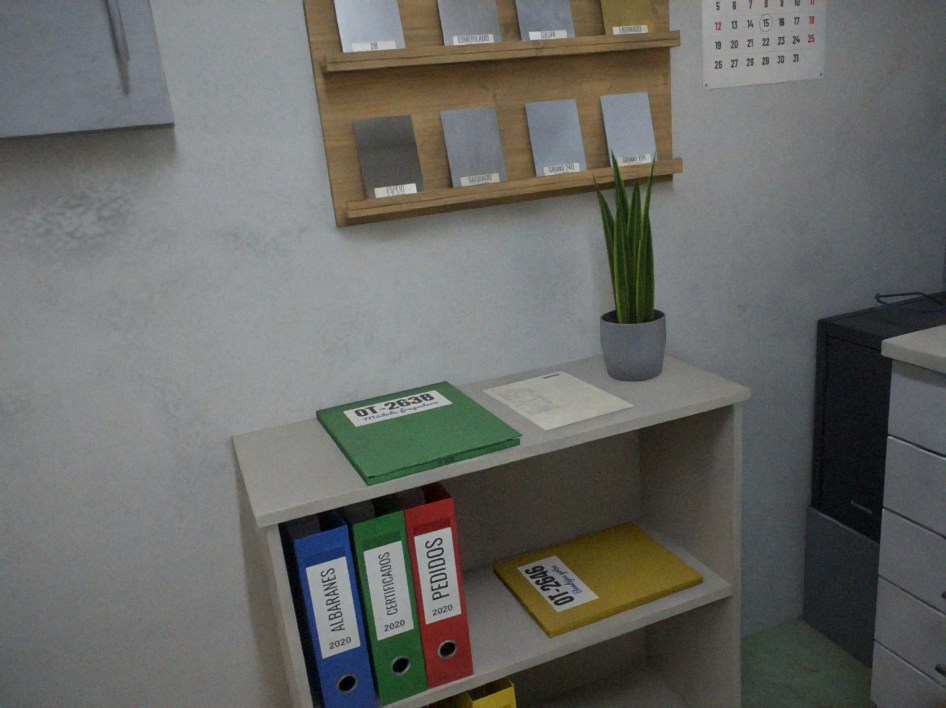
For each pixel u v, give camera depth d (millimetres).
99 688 1390
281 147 1282
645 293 1451
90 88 1093
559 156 1429
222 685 1477
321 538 1145
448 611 1259
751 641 1968
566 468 1637
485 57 1309
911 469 1235
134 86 1112
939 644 1253
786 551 1965
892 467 1269
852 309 1847
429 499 1337
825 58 1643
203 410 1339
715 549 1503
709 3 1508
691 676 1683
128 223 1225
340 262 1365
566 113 1432
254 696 1508
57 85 1078
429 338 1462
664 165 1489
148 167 1216
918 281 1907
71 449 1275
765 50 1581
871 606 1793
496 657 1344
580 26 1408
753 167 1642
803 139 1673
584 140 1466
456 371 1500
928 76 1760
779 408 1837
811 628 1994
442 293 1450
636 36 1403
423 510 1198
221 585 1428
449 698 1460
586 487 1668
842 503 1822
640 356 1416
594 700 1753
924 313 1746
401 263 1406
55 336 1225
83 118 1099
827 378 1780
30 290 1197
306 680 1179
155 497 1344
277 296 1338
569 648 1365
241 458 1269
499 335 1516
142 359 1282
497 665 1325
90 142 1178
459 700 1396
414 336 1450
